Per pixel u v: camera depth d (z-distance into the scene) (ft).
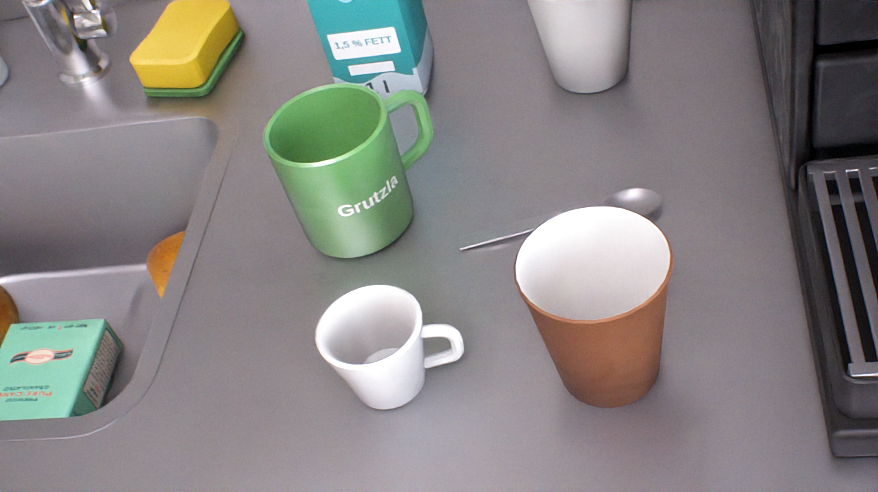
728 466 1.832
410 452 1.985
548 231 1.910
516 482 1.895
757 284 2.091
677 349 2.023
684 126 2.450
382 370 1.936
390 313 2.081
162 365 2.267
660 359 2.015
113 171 3.034
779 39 2.040
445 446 1.979
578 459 1.902
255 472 2.026
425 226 2.397
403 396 2.035
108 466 2.109
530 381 2.041
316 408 2.102
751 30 2.643
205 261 2.466
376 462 1.985
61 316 3.217
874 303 1.745
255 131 2.774
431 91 2.738
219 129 2.806
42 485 2.109
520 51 2.778
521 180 2.437
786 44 1.931
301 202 2.266
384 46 2.601
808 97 1.934
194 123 2.884
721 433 1.879
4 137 2.990
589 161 2.434
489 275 2.253
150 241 3.216
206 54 2.919
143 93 3.006
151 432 2.146
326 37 2.601
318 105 2.366
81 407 2.815
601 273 1.992
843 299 1.763
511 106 2.629
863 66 1.858
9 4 3.421
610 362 1.828
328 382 2.142
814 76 1.896
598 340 1.770
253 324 2.296
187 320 2.345
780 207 2.218
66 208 3.155
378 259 2.355
